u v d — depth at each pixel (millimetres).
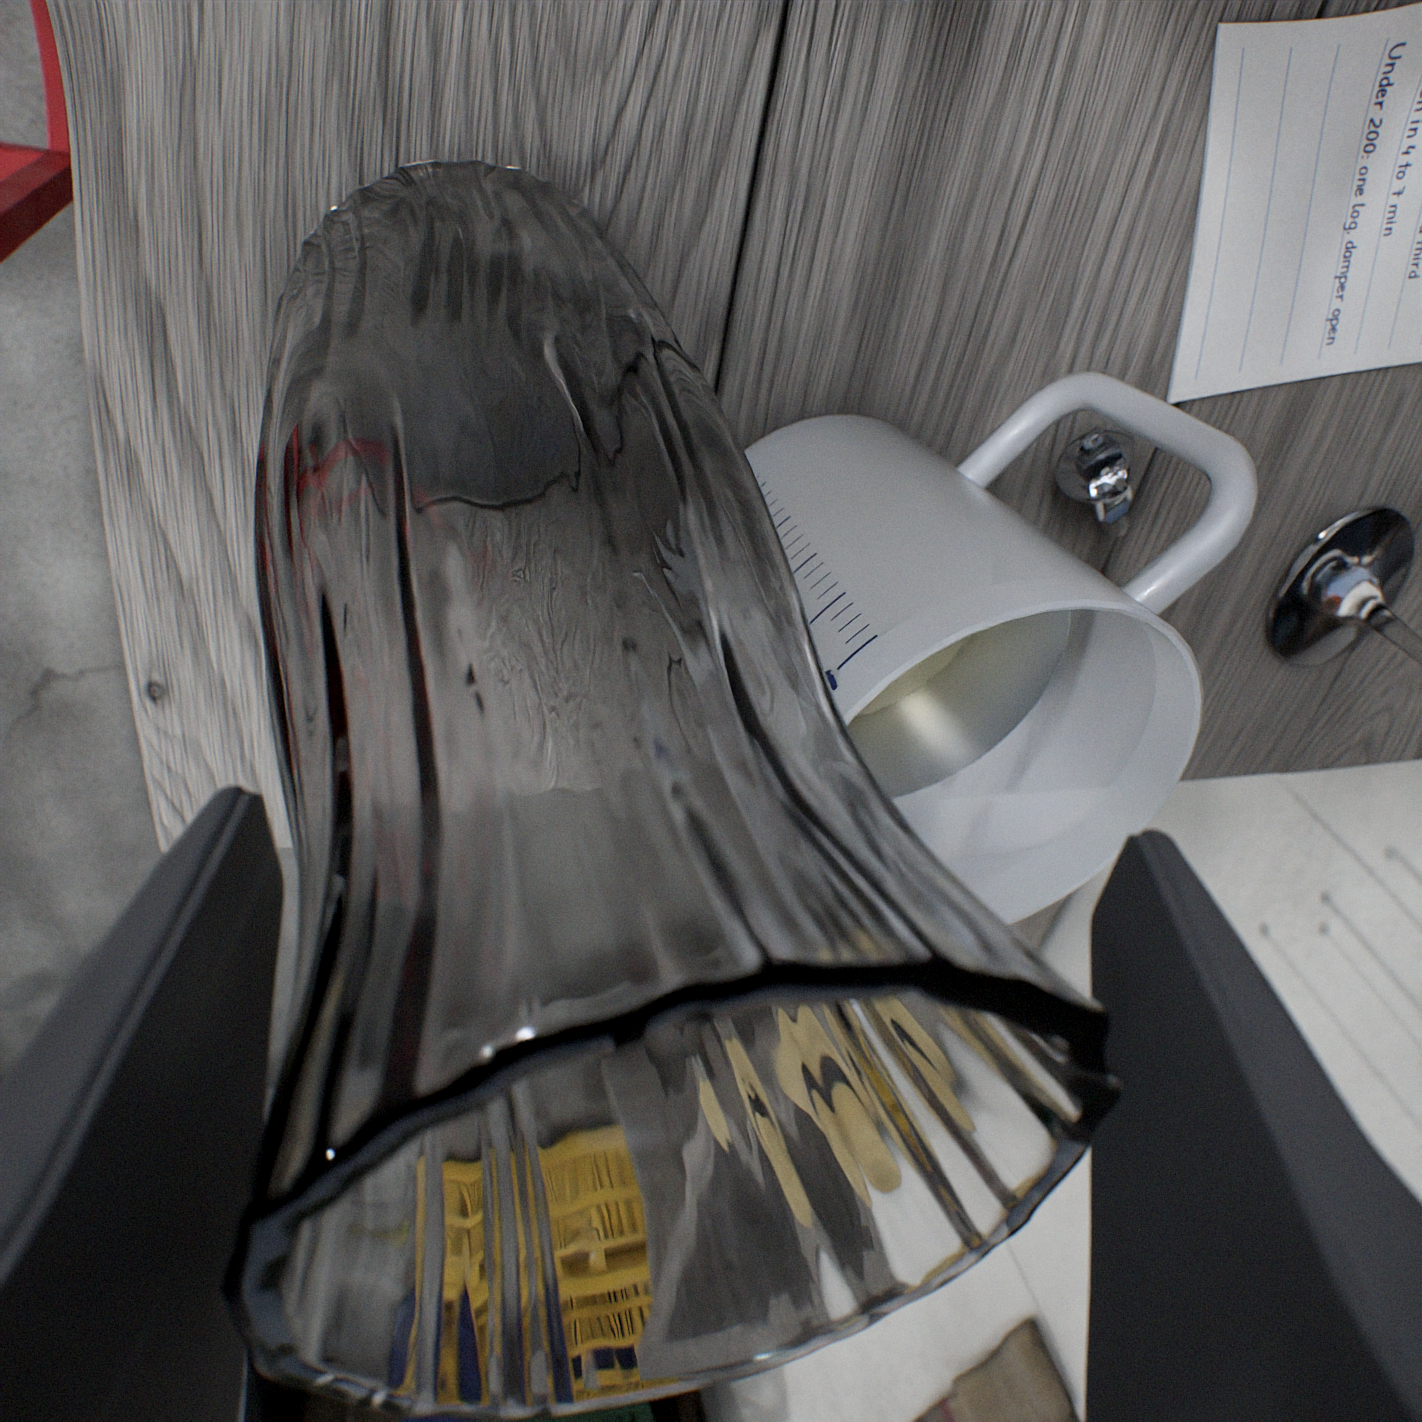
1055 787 249
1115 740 237
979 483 246
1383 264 285
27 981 1258
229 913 71
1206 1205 64
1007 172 240
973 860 249
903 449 243
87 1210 52
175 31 176
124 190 189
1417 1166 662
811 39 210
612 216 221
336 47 186
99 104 179
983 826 255
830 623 196
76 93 176
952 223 244
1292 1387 53
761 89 214
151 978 61
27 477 906
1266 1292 56
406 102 196
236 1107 73
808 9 206
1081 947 1035
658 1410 2363
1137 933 77
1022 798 254
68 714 1060
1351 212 271
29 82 727
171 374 214
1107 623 231
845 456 238
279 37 182
